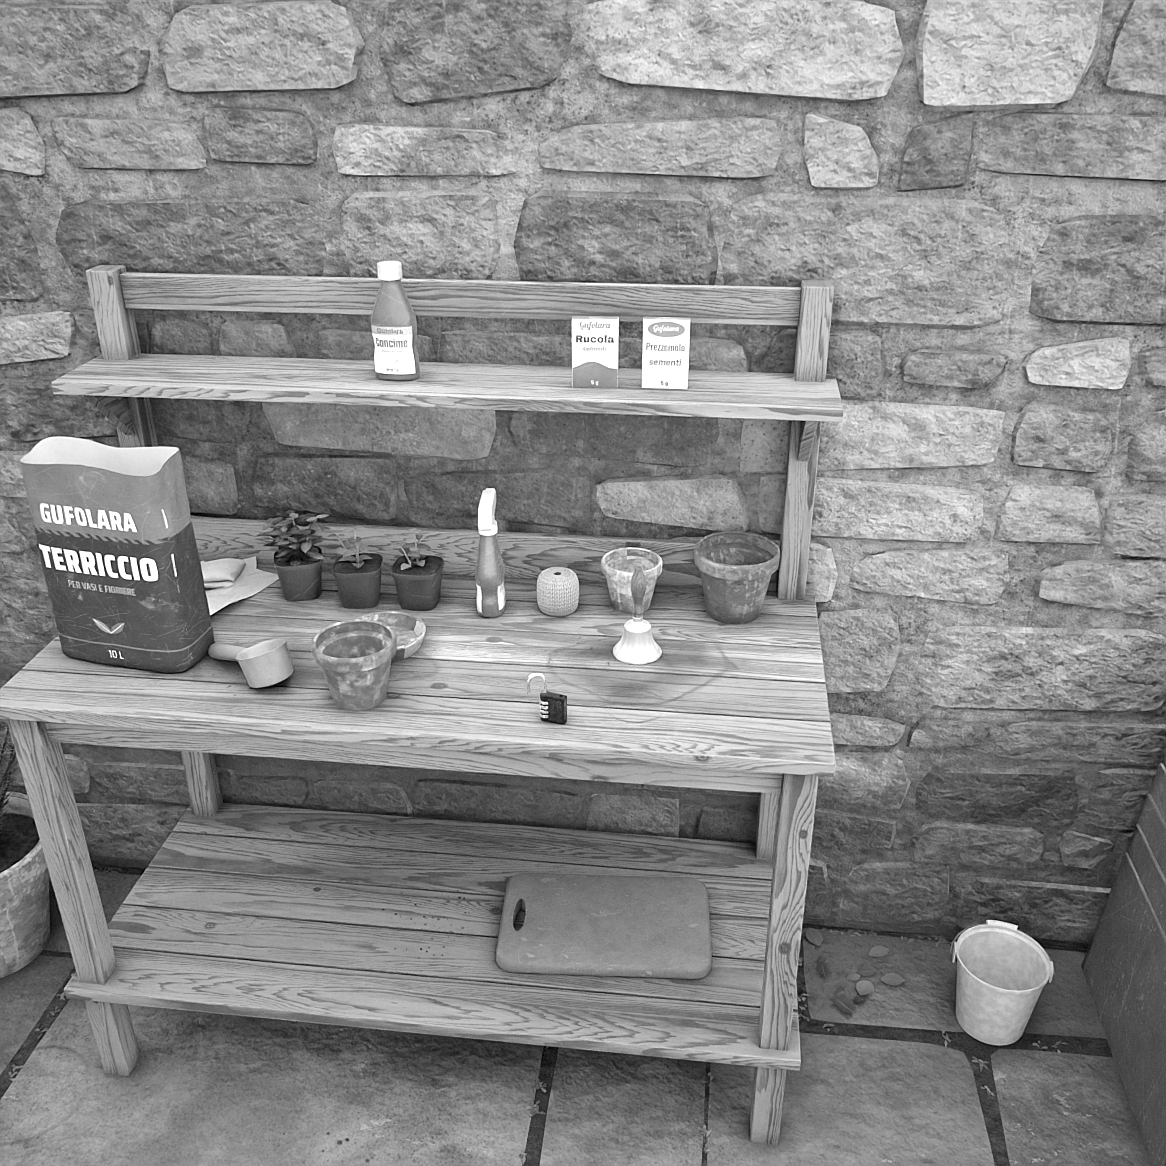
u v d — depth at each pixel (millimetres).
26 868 2316
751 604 1999
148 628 1840
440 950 2155
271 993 2063
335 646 1810
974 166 1808
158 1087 2168
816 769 1658
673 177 1872
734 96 1806
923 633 2187
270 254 2005
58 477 1754
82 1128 2089
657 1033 1979
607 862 2374
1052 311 1883
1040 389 1952
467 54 1819
